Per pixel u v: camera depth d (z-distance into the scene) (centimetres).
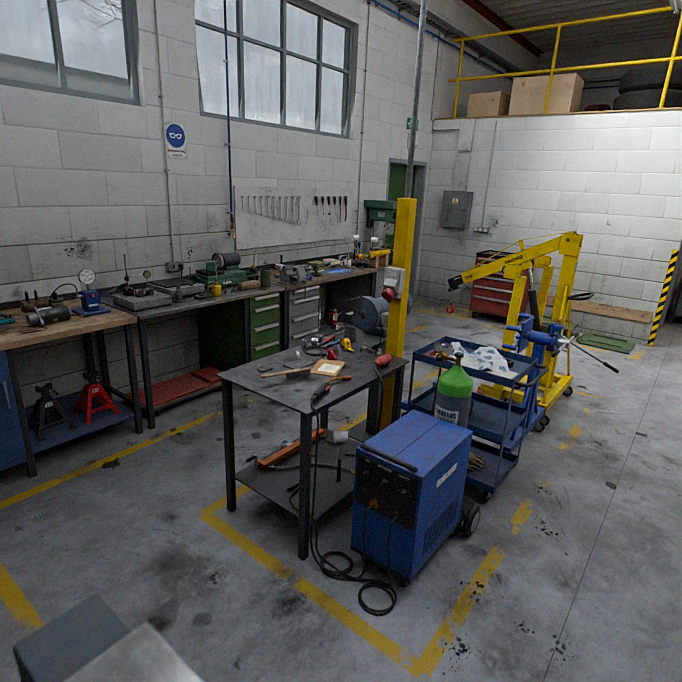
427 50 642.5
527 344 335.2
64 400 353.1
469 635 200.8
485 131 658.1
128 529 251.8
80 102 325.6
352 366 260.3
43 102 308.6
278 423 367.7
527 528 265.8
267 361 262.0
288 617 205.4
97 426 319.3
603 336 622.0
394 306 275.8
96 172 344.5
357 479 216.1
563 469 323.7
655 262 570.4
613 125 564.7
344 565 234.5
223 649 190.2
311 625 202.2
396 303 274.5
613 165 574.0
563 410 410.9
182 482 292.2
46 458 310.2
